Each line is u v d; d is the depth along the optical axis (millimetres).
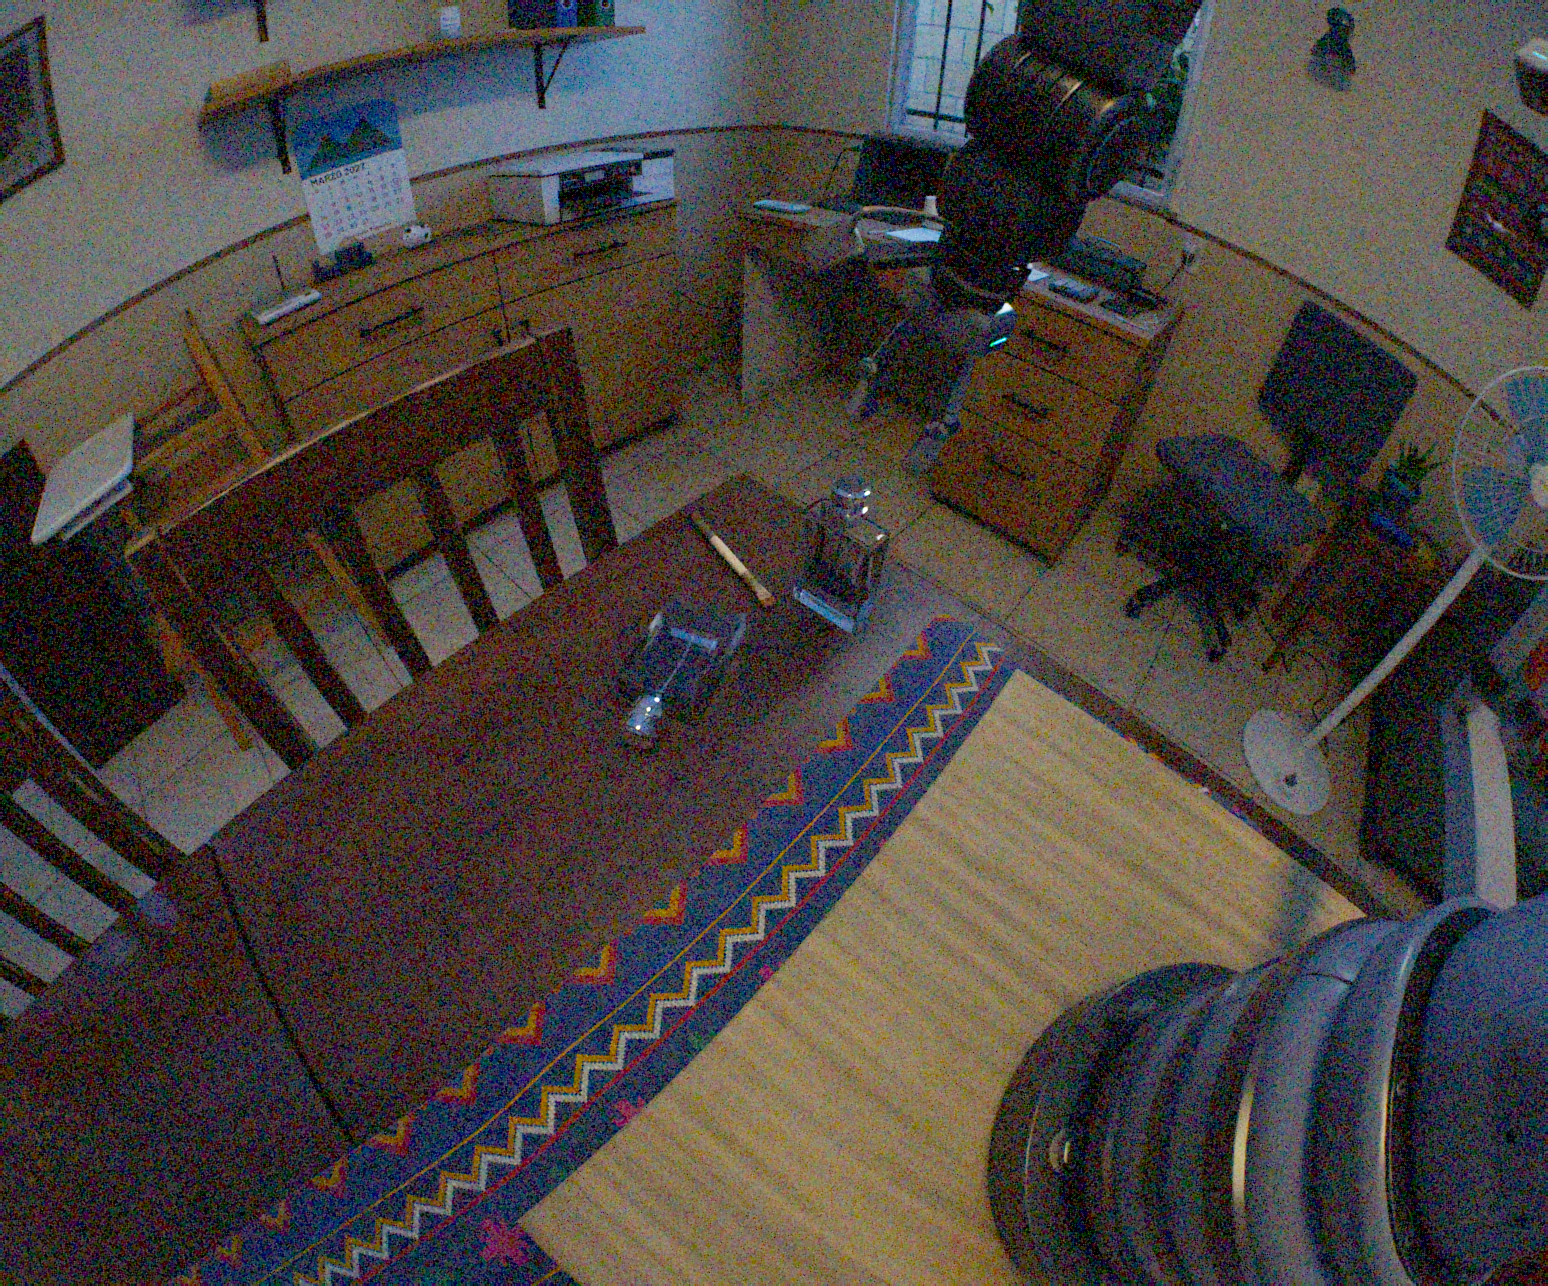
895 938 320
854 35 1437
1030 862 349
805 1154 245
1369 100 607
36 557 809
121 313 781
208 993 270
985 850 355
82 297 675
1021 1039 280
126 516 775
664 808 390
